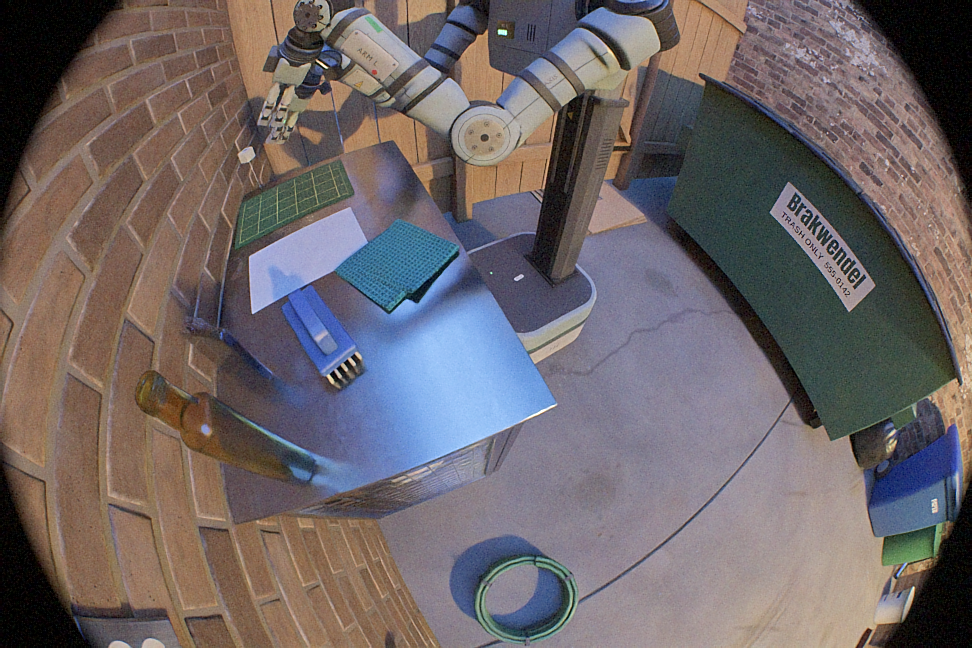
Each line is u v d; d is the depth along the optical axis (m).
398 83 0.302
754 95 1.173
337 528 0.588
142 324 0.214
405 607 0.659
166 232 0.282
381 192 0.597
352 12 0.206
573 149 0.689
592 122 0.596
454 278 0.475
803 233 0.827
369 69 0.283
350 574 0.508
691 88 1.354
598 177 0.744
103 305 0.143
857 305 0.642
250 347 0.398
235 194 0.578
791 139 0.666
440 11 0.711
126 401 0.160
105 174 0.121
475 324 0.434
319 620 0.305
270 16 0.442
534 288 1.081
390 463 0.333
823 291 0.816
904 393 0.405
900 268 0.369
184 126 0.299
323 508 0.520
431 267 0.471
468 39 0.501
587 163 0.695
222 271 0.476
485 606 0.729
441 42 0.498
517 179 1.631
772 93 1.026
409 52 0.278
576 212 0.835
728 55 1.097
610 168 1.819
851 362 0.721
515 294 1.064
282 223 0.546
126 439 0.144
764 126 0.758
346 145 1.061
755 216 1.054
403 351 0.408
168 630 0.067
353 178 0.632
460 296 0.457
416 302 0.449
